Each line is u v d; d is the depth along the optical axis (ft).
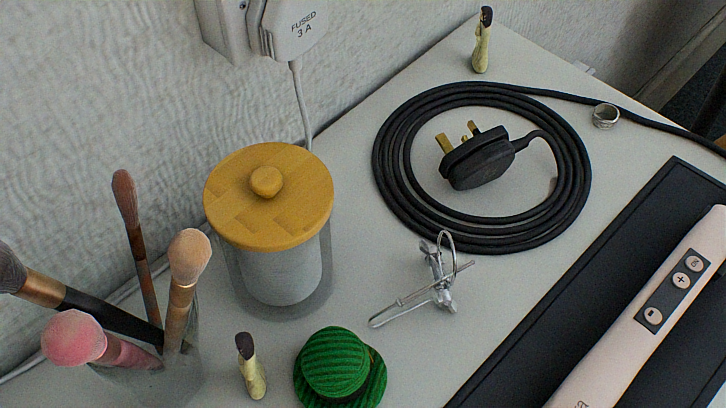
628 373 1.498
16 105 1.280
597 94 2.112
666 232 1.816
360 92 2.140
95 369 1.624
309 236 1.447
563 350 1.632
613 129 2.033
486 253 1.782
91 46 1.328
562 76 2.156
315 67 1.895
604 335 1.567
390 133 2.003
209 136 1.731
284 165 1.532
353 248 1.807
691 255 1.644
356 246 1.811
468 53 2.216
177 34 1.468
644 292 1.606
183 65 1.531
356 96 2.136
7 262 1.207
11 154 1.332
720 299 1.705
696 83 5.619
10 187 1.374
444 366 1.624
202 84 1.609
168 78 1.520
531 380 1.591
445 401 1.577
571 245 1.809
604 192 1.905
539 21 2.855
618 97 2.105
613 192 1.905
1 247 1.208
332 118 2.105
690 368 1.605
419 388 1.594
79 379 1.610
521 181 1.927
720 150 1.961
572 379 1.490
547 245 1.810
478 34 2.077
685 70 5.325
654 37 4.334
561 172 1.904
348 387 1.459
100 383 1.604
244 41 1.458
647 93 4.835
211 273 1.767
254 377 1.489
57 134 1.385
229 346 1.655
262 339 1.664
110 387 1.599
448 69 2.176
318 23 1.470
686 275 1.616
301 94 1.627
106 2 1.297
